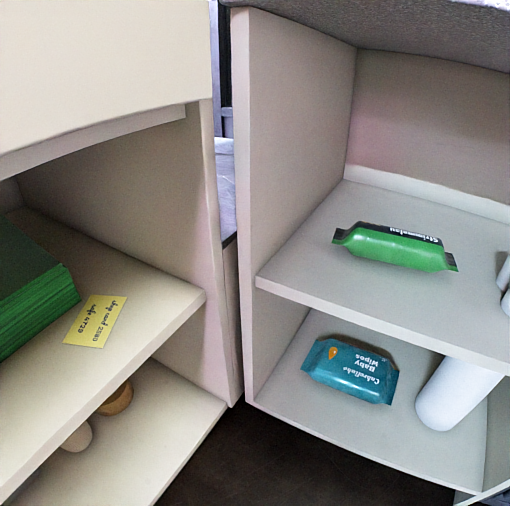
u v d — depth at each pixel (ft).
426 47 1.149
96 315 1.167
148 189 1.172
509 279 1.133
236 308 1.517
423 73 1.597
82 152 1.300
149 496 1.366
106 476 1.431
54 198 1.753
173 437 1.691
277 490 1.720
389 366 1.956
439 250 1.194
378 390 1.791
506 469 1.140
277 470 1.841
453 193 1.897
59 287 1.117
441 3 0.451
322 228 1.638
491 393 1.747
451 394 1.459
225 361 1.598
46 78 0.393
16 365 0.923
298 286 1.239
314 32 1.094
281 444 2.008
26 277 1.005
